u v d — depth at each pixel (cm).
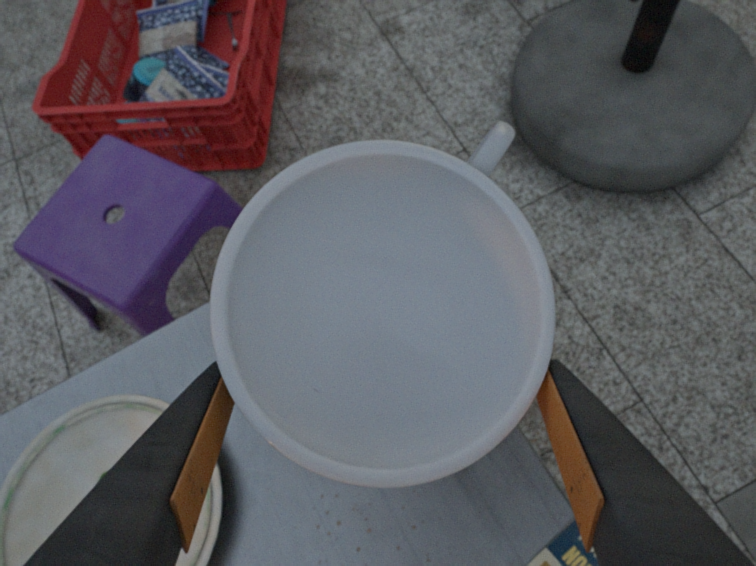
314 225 19.3
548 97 111.1
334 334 20.5
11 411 52.1
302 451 15.0
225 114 108.4
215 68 134.0
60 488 47.9
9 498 46.4
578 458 13.7
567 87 111.4
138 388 51.7
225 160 123.4
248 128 115.2
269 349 18.6
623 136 105.7
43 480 47.8
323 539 45.0
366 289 20.9
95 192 89.3
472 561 43.2
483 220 18.0
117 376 52.4
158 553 11.8
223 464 48.1
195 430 14.4
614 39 114.5
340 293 20.7
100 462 48.5
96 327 111.6
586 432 14.1
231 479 47.6
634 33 104.2
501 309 18.8
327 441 17.1
